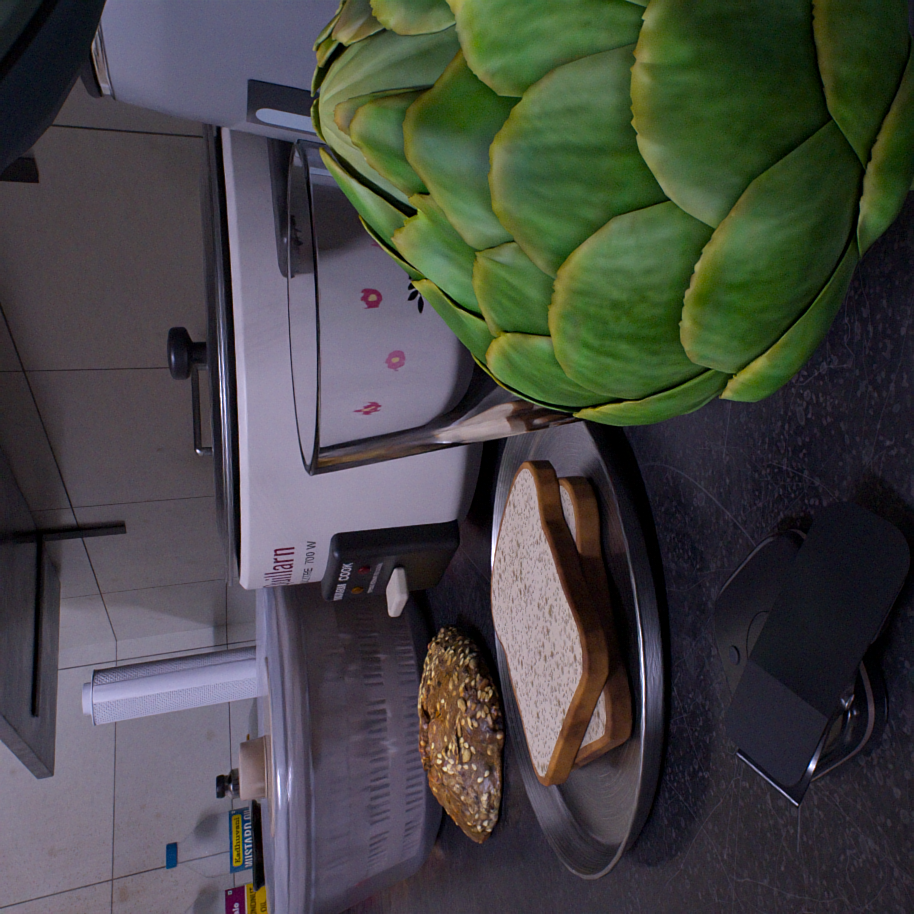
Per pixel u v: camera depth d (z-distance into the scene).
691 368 0.165
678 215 0.140
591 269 0.144
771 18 0.136
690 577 0.330
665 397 0.170
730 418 0.301
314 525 0.503
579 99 0.135
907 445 0.229
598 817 0.417
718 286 0.146
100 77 0.310
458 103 0.143
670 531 0.342
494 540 0.507
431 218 0.160
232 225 0.462
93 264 0.799
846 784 0.257
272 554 0.511
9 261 0.779
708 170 0.138
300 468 0.480
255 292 0.457
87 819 1.527
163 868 1.529
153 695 0.828
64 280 0.810
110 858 1.515
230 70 0.306
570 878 0.459
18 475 1.078
